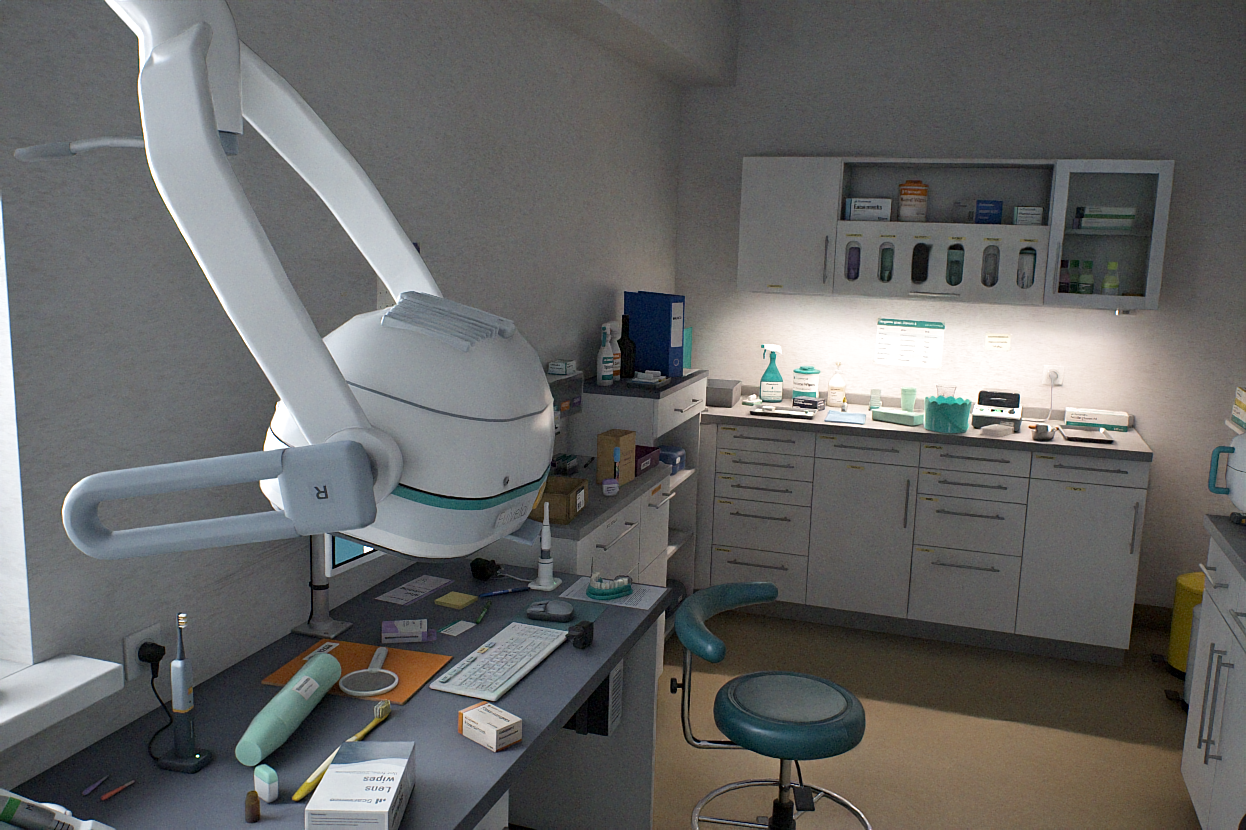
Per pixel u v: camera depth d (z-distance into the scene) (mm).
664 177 4795
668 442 4500
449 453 552
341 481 480
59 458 1733
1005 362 4668
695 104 4937
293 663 2195
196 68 560
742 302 5006
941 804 3153
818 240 4526
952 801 3172
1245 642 2622
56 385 1716
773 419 4437
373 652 2263
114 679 1715
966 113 4566
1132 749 3534
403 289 782
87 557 1806
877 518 4378
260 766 1688
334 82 2363
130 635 1906
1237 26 4198
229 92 631
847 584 4461
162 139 535
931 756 3444
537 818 2934
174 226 1935
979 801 3176
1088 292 4285
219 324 2071
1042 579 4203
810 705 2497
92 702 1675
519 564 2934
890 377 4838
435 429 551
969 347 4707
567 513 2900
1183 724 3731
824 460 4413
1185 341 4427
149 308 1894
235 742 1869
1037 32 4431
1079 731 3653
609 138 4072
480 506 569
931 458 4271
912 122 4642
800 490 4465
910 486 4315
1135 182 4388
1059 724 3701
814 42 4724
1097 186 4435
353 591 2611
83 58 1713
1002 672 4133
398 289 783
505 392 592
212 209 522
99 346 1793
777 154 4850
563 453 3885
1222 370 4399
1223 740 2749
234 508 2159
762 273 4625
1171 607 4601
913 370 4800
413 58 2671
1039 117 4477
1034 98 4472
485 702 1960
